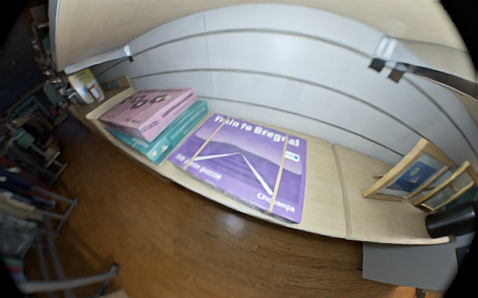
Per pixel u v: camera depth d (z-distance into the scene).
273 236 0.676
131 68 0.348
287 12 0.121
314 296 0.356
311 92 0.226
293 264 0.533
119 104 0.291
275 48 0.186
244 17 0.153
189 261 0.568
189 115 0.296
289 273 0.497
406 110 0.112
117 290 0.318
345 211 0.177
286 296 0.396
